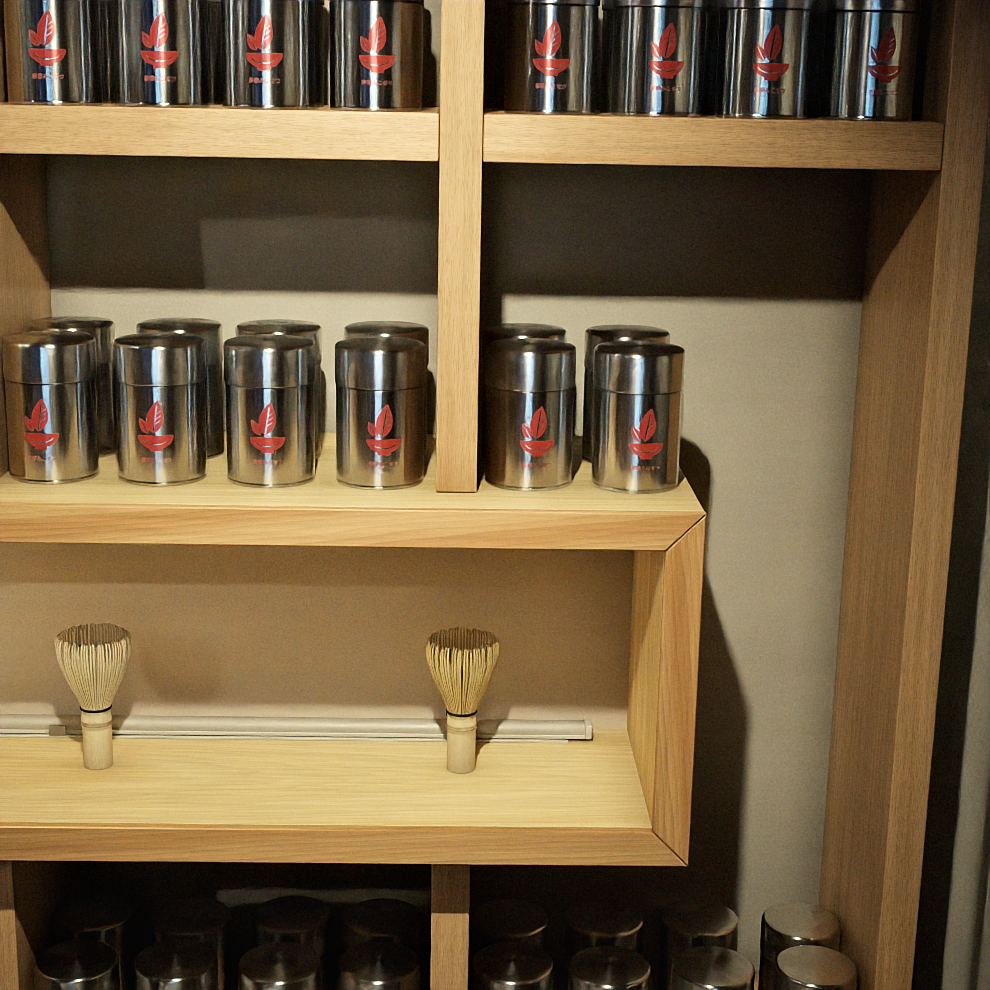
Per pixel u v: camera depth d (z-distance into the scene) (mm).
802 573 1479
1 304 1254
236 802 1290
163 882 1539
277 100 1176
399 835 1250
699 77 1195
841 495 1462
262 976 1347
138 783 1321
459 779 1340
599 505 1213
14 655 1423
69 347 1223
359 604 1417
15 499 1198
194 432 1247
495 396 1244
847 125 1182
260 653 1426
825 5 1204
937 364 1223
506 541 1197
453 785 1329
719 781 1525
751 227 1405
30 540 1190
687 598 1210
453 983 1338
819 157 1187
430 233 1401
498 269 1409
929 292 1218
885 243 1345
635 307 1419
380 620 1421
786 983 1365
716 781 1525
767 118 1185
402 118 1175
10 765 1350
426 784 1330
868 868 1372
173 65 1173
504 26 1262
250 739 1411
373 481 1242
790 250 1410
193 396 1241
